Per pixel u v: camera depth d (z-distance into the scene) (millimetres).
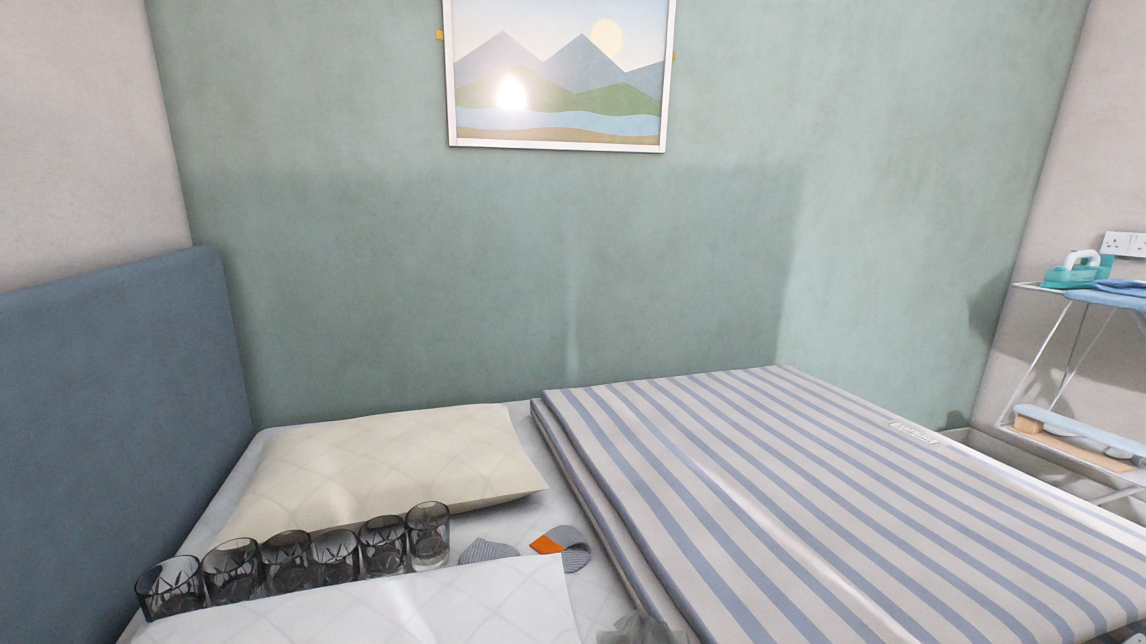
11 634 574
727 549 805
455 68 1304
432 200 1388
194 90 1170
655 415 1290
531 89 1371
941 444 1153
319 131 1265
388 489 950
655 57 1441
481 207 1431
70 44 852
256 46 1179
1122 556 796
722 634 650
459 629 623
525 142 1398
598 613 784
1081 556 796
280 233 1306
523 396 1641
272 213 1288
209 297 1158
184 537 975
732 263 1721
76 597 679
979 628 662
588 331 1640
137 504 830
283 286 1344
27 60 754
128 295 843
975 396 2292
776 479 1004
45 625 624
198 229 1252
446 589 689
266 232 1296
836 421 1265
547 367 1636
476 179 1405
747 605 696
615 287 1622
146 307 895
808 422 1258
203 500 1063
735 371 1613
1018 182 1987
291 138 1252
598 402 1366
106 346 777
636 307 1665
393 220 1374
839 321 1932
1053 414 1784
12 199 710
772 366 1659
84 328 730
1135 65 1726
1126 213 1772
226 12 1146
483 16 1288
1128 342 1788
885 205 1834
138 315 868
